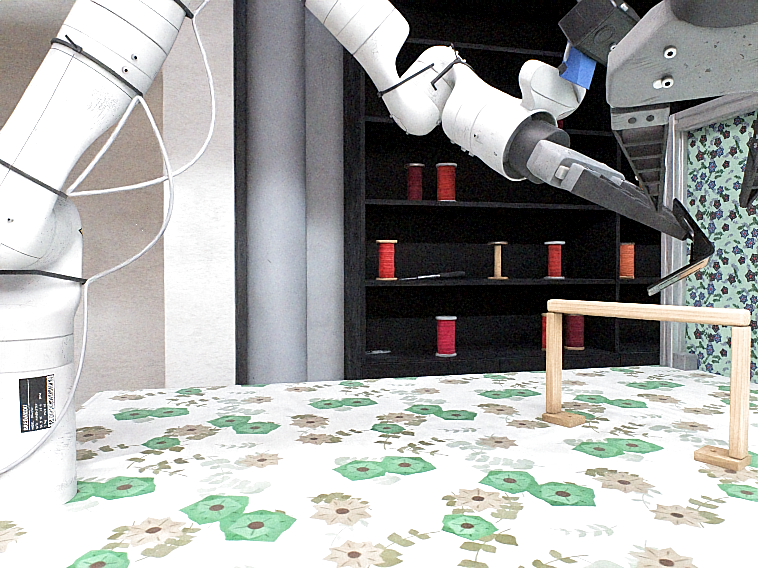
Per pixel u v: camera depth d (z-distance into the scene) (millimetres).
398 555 459
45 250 537
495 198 2417
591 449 723
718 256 1209
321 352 2271
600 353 2160
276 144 1889
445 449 726
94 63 505
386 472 645
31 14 2948
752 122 1121
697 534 491
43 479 536
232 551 465
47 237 530
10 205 501
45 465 538
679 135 1297
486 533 496
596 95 2273
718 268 1209
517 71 2248
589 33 472
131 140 3078
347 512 540
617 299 2167
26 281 573
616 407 937
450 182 2064
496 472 644
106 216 3058
